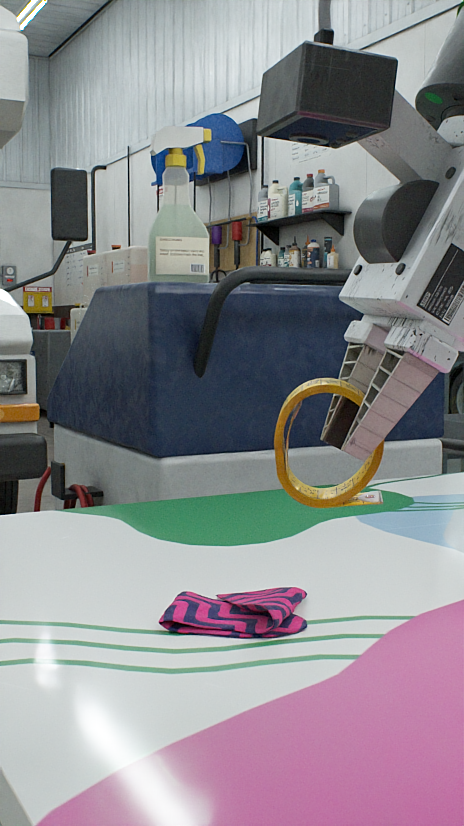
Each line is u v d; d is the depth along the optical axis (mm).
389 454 1543
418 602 671
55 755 431
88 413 1605
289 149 7015
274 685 516
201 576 739
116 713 478
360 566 771
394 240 437
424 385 436
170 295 1347
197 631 600
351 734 454
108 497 1559
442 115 470
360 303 471
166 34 8956
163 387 1354
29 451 3856
